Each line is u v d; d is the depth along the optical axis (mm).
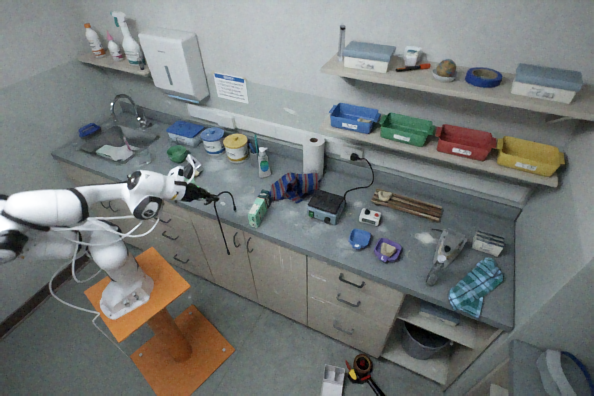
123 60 1908
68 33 1917
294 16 1384
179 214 1784
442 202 1627
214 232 1738
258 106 1792
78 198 987
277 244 1532
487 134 1265
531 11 1038
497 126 1308
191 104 1985
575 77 984
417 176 1628
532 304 1086
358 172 1753
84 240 1171
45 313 2191
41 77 1857
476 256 1388
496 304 1228
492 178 1438
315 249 1430
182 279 1483
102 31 1953
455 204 1611
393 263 1369
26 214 899
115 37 1937
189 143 1998
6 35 1662
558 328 1051
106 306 1349
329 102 1578
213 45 1663
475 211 1578
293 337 2044
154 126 2202
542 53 1094
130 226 2232
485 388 1446
